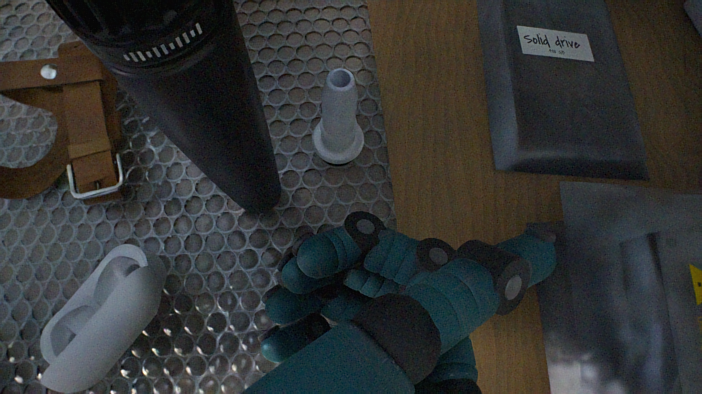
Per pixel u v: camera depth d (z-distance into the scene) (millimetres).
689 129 227
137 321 135
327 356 80
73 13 54
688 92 235
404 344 82
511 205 204
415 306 89
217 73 81
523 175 210
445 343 90
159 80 73
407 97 219
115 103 190
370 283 140
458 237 198
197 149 106
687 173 217
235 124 102
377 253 126
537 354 183
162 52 66
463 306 92
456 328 91
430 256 126
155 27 60
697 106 232
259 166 137
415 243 129
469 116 218
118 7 54
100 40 60
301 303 140
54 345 143
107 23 56
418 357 83
